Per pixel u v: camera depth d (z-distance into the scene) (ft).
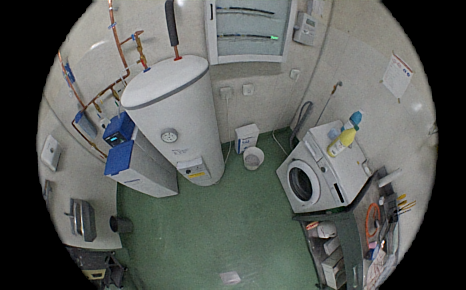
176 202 3.816
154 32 1.127
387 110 1.009
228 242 3.111
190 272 2.216
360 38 0.845
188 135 1.698
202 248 2.906
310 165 2.560
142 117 1.114
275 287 1.830
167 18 0.758
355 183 1.549
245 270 2.440
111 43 0.696
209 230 3.334
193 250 2.816
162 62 1.462
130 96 0.937
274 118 4.711
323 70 2.660
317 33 1.801
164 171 3.403
